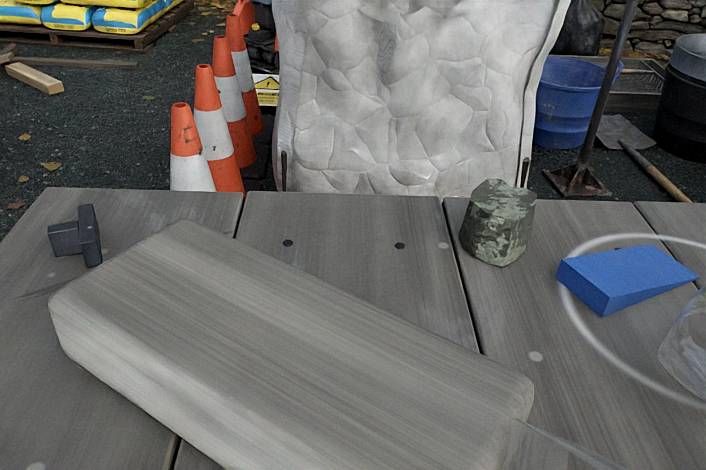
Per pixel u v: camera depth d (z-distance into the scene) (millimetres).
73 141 2359
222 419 222
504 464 223
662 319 342
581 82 2590
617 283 347
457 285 360
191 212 415
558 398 290
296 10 1547
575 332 329
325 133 1725
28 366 293
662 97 2486
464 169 1780
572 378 301
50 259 364
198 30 3676
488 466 207
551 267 378
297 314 266
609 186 2238
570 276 356
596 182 2186
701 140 2374
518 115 1709
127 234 390
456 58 1593
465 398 229
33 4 3238
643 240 409
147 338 249
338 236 398
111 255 370
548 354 315
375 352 248
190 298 272
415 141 1722
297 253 380
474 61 1584
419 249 390
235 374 235
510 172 1805
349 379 235
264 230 400
